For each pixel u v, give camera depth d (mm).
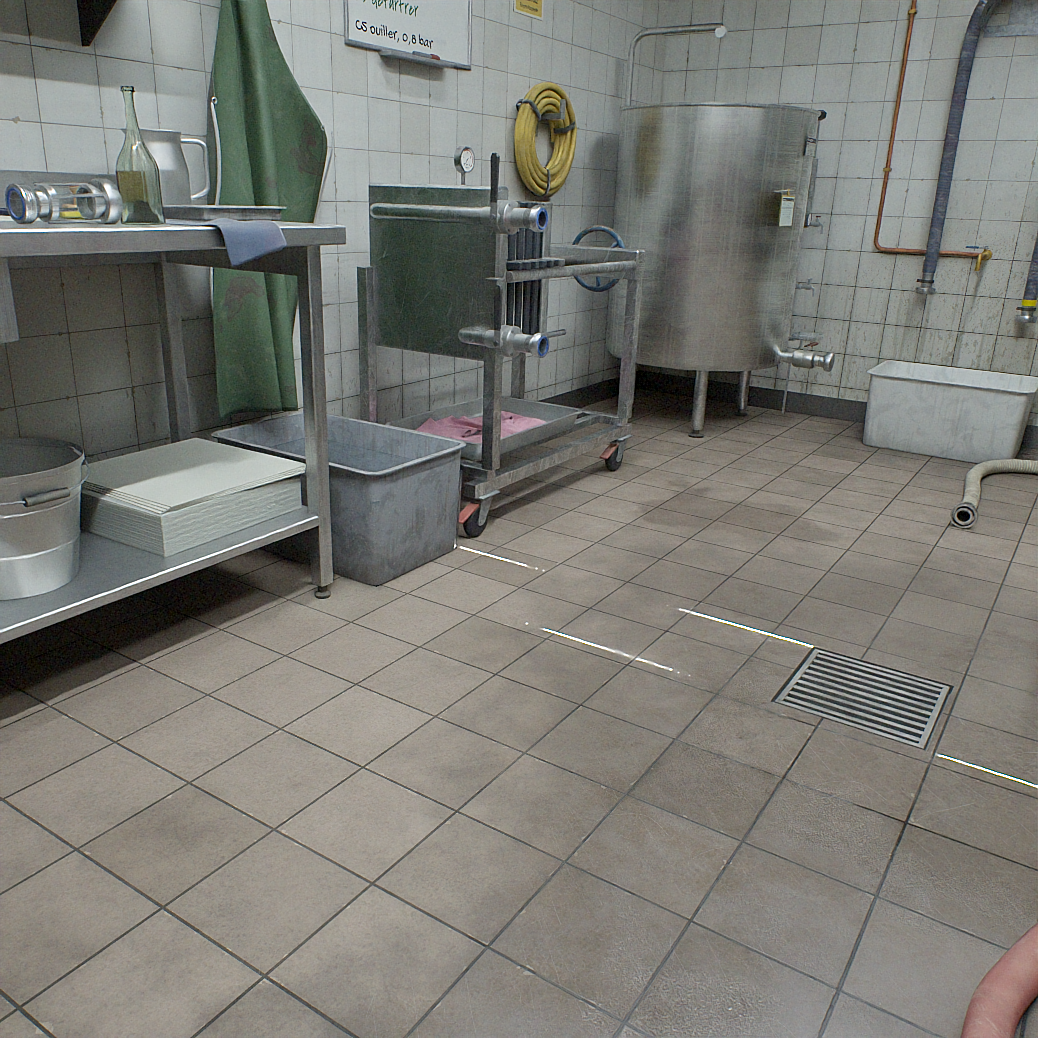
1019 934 1282
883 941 1262
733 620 2214
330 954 1210
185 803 1495
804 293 4266
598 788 1568
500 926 1266
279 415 2784
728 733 1743
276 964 1191
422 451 2585
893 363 4074
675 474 3377
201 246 1692
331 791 1537
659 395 4729
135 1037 1083
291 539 2454
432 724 1740
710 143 3464
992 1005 1101
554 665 1974
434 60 2947
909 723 1801
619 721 1771
